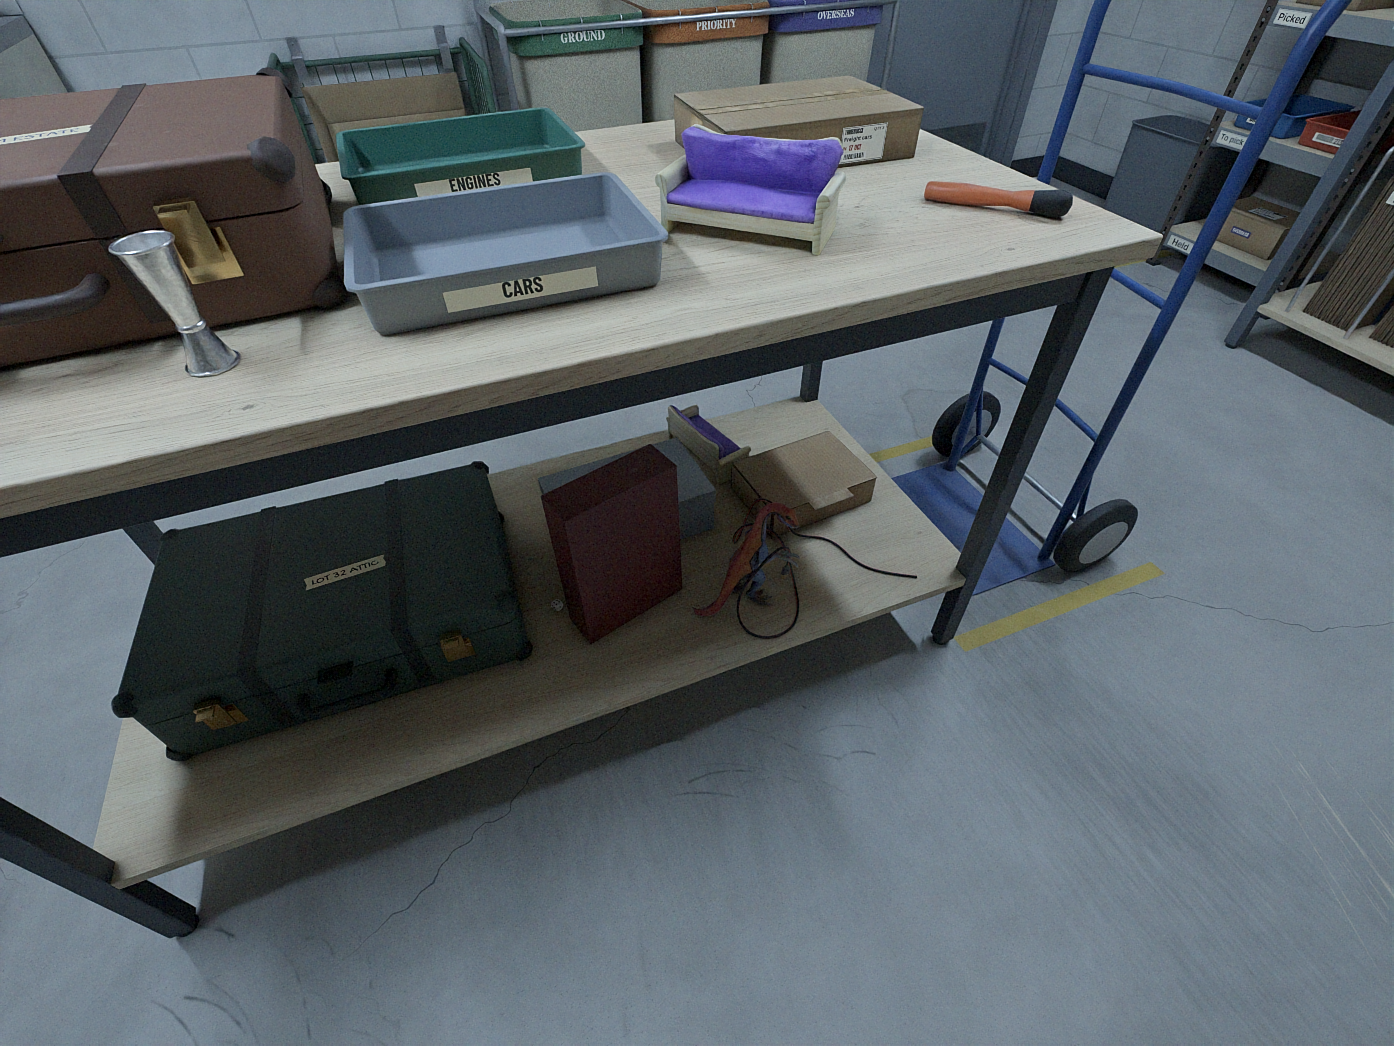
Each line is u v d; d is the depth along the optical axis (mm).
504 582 1054
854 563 1285
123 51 1938
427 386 586
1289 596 1492
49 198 548
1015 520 1673
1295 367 2151
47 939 1044
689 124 1009
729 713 1305
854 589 1240
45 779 1229
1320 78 2357
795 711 1307
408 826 1160
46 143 607
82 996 991
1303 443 1875
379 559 1091
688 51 2079
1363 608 1466
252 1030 959
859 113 946
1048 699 1318
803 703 1319
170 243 539
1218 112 2331
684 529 1322
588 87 2043
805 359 759
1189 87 1031
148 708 924
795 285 716
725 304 687
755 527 1144
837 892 1077
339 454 621
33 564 1611
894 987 986
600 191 824
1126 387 1240
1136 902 1061
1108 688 1334
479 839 1143
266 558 1096
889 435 1926
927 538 1330
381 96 2191
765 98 1010
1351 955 1007
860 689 1339
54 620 1489
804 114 946
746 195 771
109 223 573
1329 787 1187
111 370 612
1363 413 1971
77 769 1241
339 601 1031
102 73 1951
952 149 1040
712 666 1125
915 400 2048
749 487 1346
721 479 1446
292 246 639
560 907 1067
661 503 1063
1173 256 2753
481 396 598
